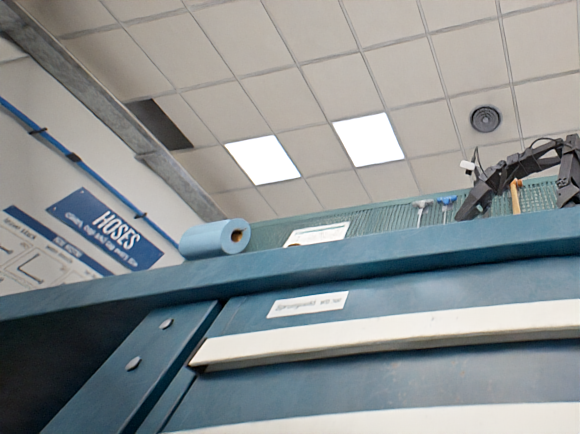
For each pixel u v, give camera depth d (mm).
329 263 453
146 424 375
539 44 2639
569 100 2897
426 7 2523
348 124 3137
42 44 2614
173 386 401
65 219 2665
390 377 346
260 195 3714
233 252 1523
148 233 3149
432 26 2599
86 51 2868
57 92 2767
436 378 334
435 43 2673
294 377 372
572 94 2865
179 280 502
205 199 3473
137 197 3116
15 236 2447
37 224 2542
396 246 448
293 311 439
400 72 2826
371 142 3241
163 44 2797
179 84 2993
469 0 2481
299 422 314
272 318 439
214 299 498
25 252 2475
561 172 595
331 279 462
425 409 296
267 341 388
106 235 2865
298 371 376
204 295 493
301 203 3757
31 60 2679
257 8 2594
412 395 328
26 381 643
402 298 414
